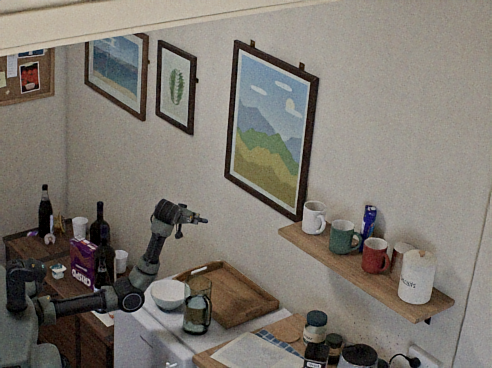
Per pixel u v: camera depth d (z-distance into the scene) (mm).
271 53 3438
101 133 4585
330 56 3196
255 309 3588
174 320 3555
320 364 3203
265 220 3695
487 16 2645
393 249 3048
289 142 3460
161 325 3546
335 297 3462
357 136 3181
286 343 3440
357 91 3132
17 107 4637
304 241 3259
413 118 2961
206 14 1595
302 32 3280
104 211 4743
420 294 2935
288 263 3640
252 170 3675
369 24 3018
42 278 2876
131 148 4388
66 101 4805
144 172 4343
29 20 1386
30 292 3108
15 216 4885
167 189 4217
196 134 3938
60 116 4823
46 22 1405
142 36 4060
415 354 3148
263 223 3709
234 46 3571
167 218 3226
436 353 3111
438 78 2843
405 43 2916
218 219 3951
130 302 3302
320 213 3266
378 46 3010
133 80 4222
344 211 3318
